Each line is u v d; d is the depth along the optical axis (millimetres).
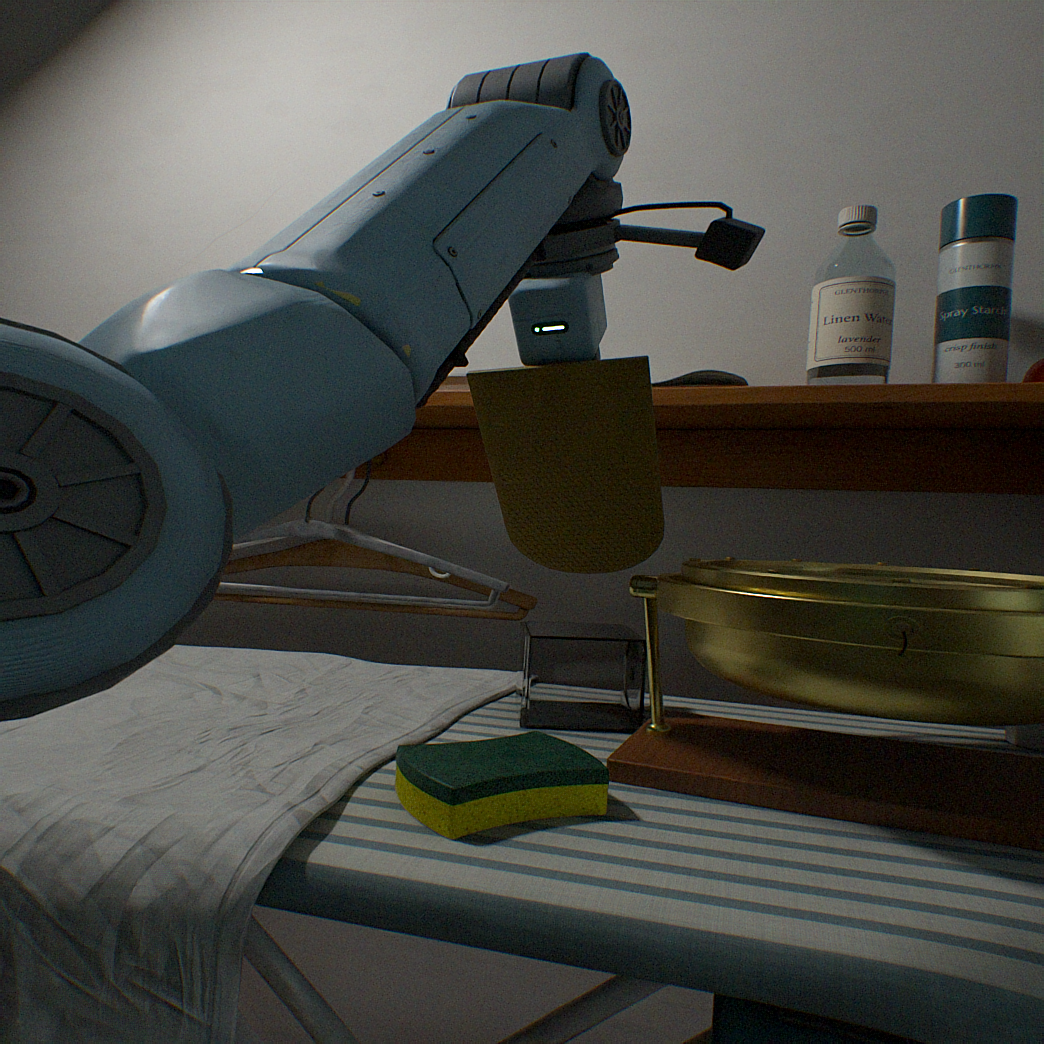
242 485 196
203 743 460
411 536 912
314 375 211
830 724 570
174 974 305
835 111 793
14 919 323
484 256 286
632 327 845
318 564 868
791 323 801
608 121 372
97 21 1042
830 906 292
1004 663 331
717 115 825
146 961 307
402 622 913
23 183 1074
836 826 373
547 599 866
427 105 914
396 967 907
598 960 283
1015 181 748
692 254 829
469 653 889
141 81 1024
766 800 393
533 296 398
